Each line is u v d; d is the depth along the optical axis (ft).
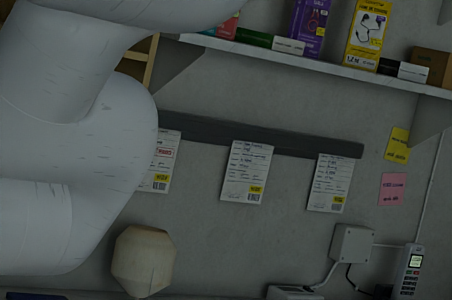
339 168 7.466
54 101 2.434
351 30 6.740
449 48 7.850
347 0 7.204
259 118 7.009
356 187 7.637
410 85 6.714
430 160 8.001
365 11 6.723
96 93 2.505
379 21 6.723
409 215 8.006
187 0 2.133
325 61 6.923
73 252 2.862
